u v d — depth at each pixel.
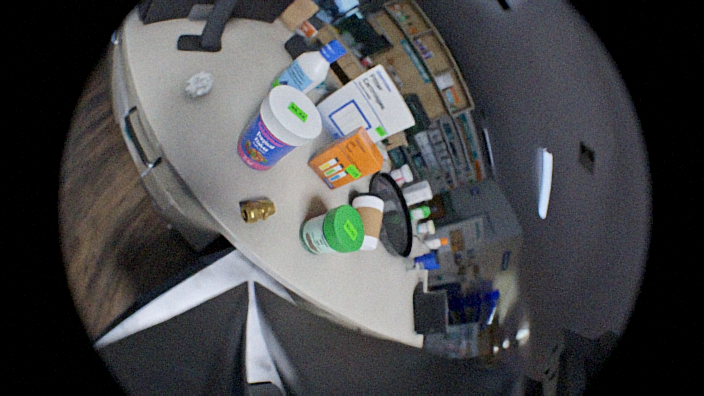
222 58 0.159
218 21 0.091
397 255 0.447
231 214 0.161
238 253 0.197
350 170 0.280
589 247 0.547
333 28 0.978
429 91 1.590
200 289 0.136
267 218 0.201
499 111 2.239
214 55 0.144
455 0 0.931
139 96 0.054
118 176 0.261
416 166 3.513
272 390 0.132
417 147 3.493
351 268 0.309
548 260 1.575
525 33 0.443
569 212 0.964
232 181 0.170
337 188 0.344
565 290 0.923
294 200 0.246
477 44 1.481
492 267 3.779
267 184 0.213
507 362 2.818
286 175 0.245
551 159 1.175
